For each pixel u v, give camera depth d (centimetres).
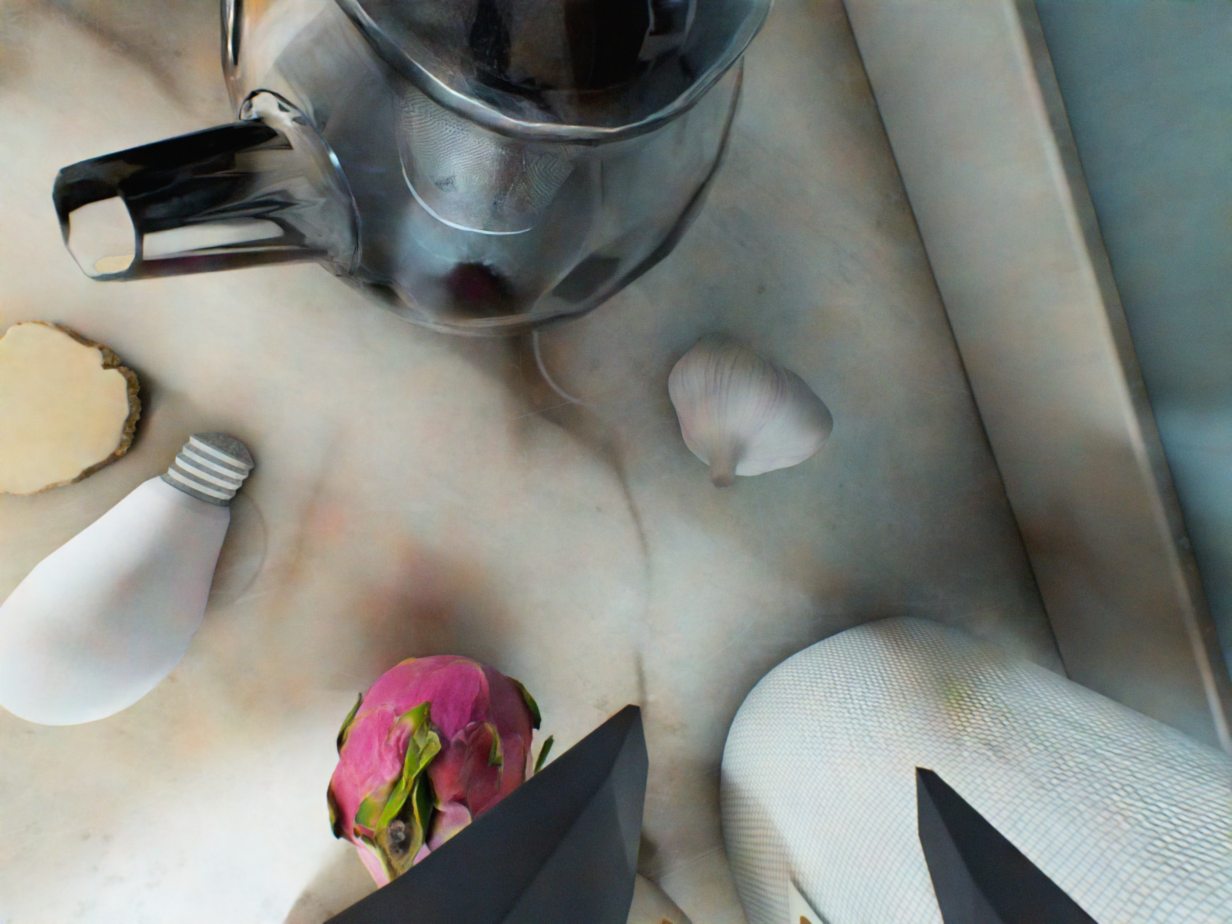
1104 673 27.1
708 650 24.6
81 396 18.0
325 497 20.9
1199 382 20.1
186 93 19.3
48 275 18.6
